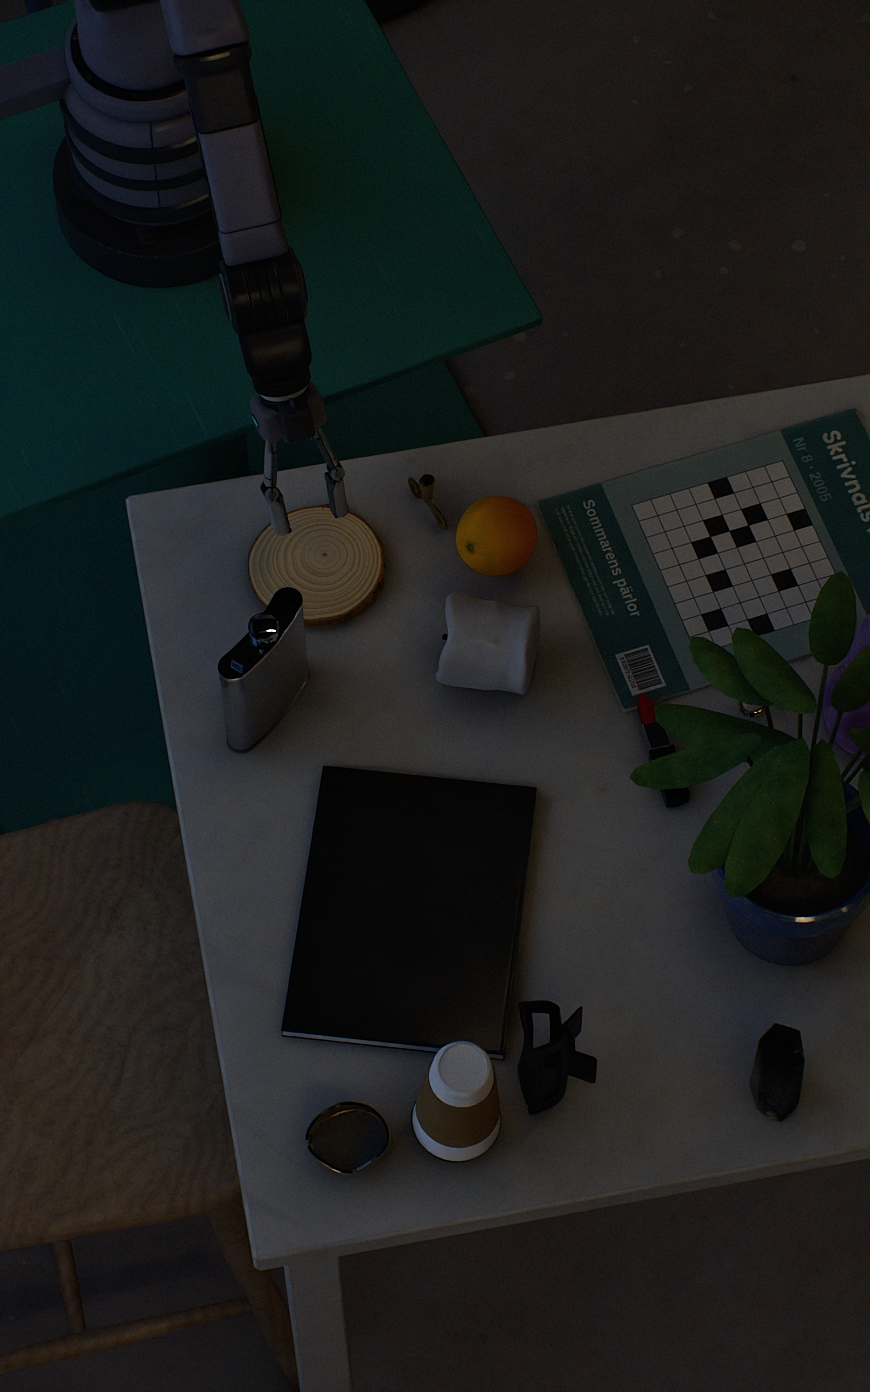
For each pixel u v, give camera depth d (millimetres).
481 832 2698
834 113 4035
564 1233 3324
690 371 3847
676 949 2655
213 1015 2635
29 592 3693
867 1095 2590
